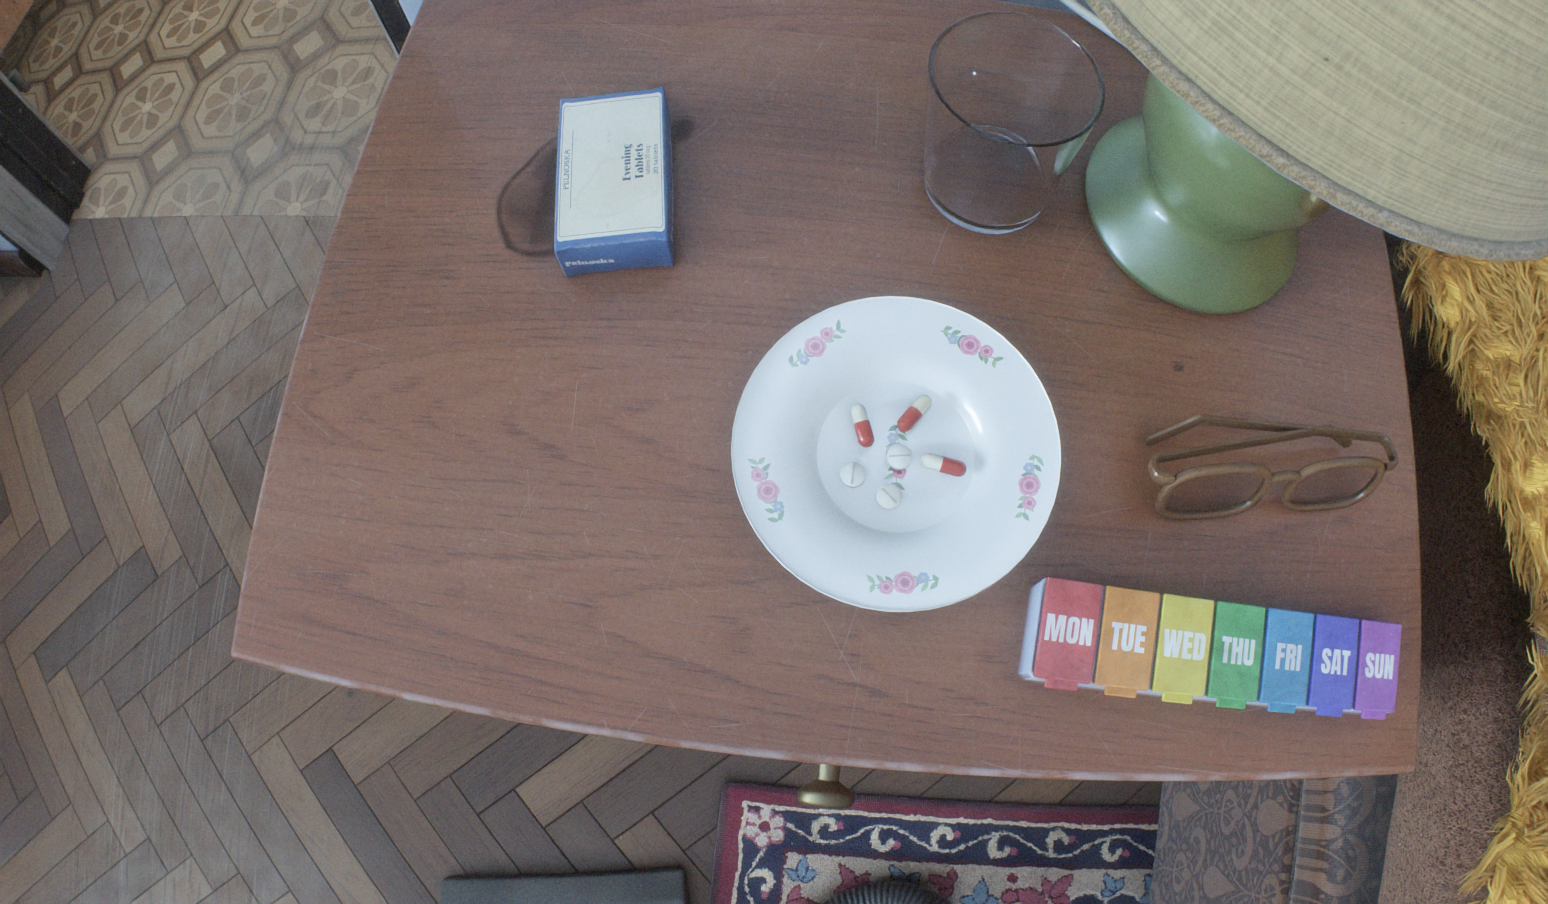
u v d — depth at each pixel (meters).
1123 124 0.464
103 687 0.946
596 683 0.393
